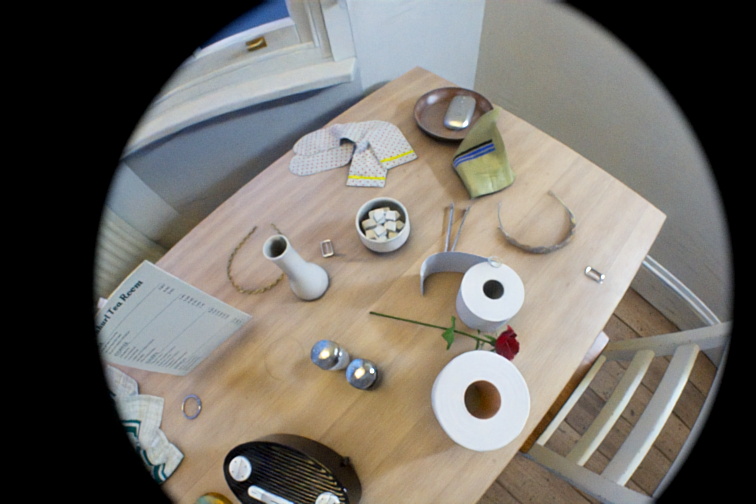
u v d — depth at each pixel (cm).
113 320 25.1
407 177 54.8
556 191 52.6
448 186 53.7
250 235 51.3
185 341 36.3
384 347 43.1
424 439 38.4
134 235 78.1
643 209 50.9
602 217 50.3
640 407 104.8
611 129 84.6
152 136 60.5
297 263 38.4
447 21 76.6
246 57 58.9
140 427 38.5
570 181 53.5
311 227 51.3
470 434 28.5
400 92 64.5
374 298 46.0
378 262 48.4
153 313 29.2
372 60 69.0
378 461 37.5
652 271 108.2
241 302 46.5
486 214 51.1
